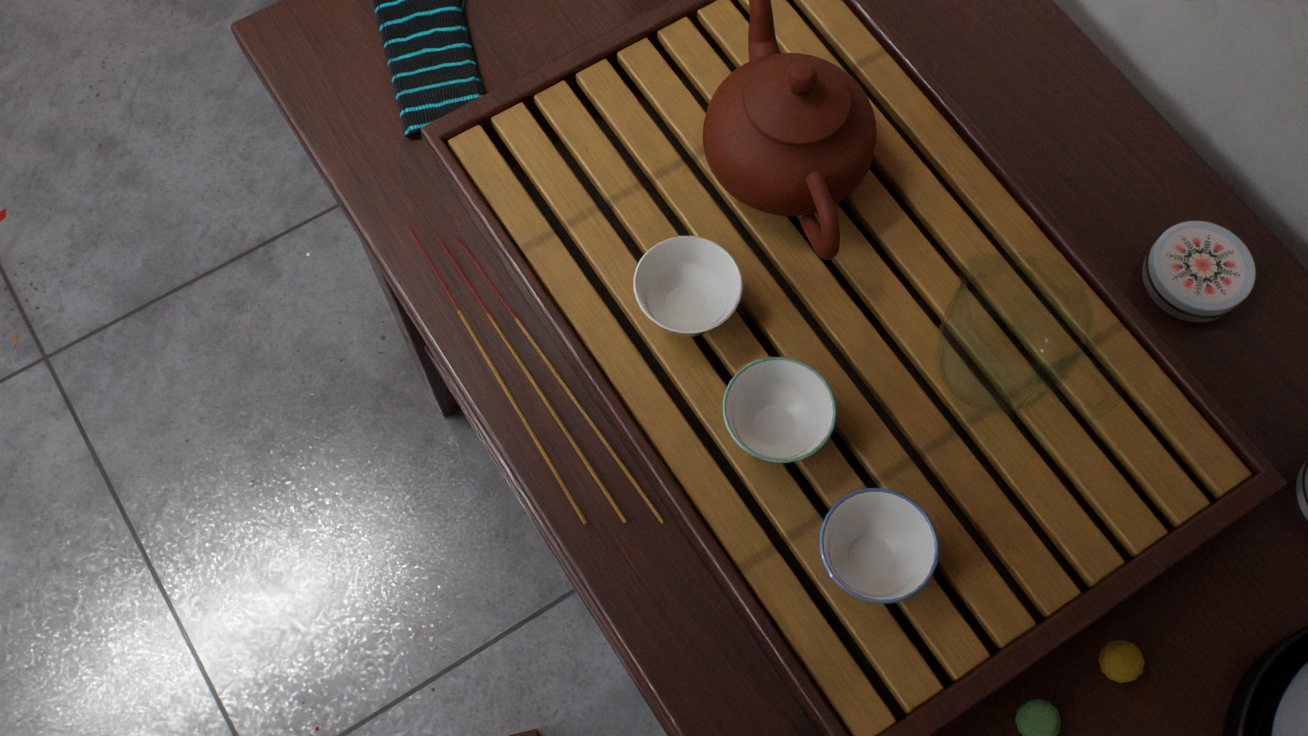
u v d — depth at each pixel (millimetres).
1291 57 758
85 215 1616
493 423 754
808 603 671
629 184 769
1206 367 774
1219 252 781
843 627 704
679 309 731
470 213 795
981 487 697
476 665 1402
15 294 1571
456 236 803
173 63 1708
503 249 747
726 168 720
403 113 829
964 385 720
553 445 749
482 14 870
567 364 770
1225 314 774
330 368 1538
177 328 1556
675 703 692
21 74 1698
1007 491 736
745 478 698
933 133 786
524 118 786
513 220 758
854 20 818
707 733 686
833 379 721
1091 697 696
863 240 756
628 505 735
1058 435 709
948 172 775
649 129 784
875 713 649
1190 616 714
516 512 1470
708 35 860
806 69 681
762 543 683
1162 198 820
